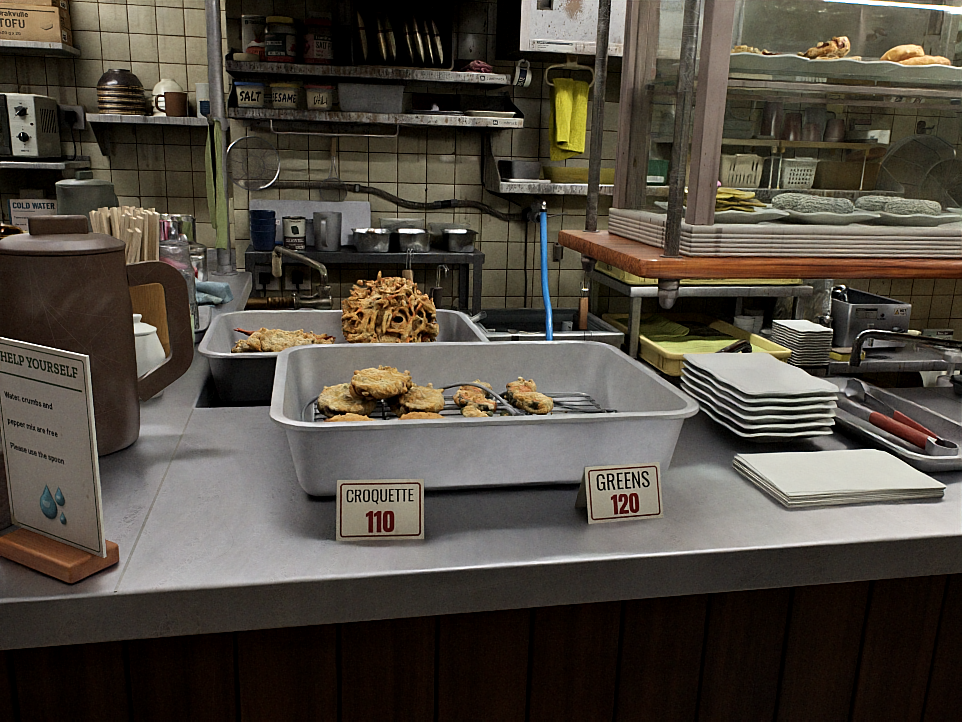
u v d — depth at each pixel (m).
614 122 3.014
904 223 1.219
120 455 0.837
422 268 3.007
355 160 2.868
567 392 1.021
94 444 0.579
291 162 2.828
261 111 2.490
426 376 1.001
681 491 0.793
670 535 0.701
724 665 0.876
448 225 2.887
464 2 2.811
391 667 0.797
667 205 1.173
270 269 2.867
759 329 3.065
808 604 0.878
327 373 0.977
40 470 0.615
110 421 0.828
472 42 2.848
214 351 1.177
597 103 1.324
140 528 0.682
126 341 0.836
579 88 2.659
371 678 0.796
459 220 2.990
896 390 1.167
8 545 0.619
